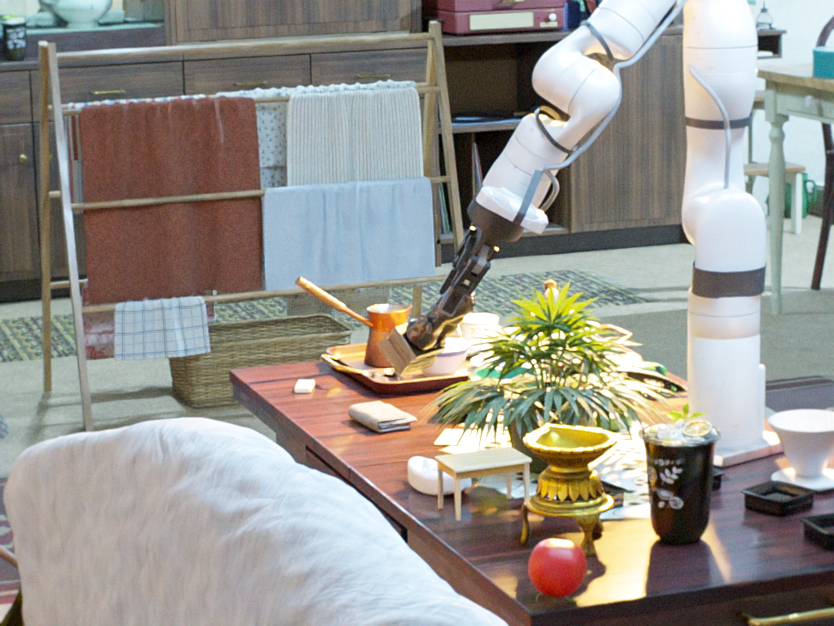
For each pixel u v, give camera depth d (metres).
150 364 6.115
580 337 2.695
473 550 2.441
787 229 8.069
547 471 2.432
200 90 7.081
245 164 5.560
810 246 7.704
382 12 7.405
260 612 1.535
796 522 2.509
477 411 2.786
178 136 5.476
